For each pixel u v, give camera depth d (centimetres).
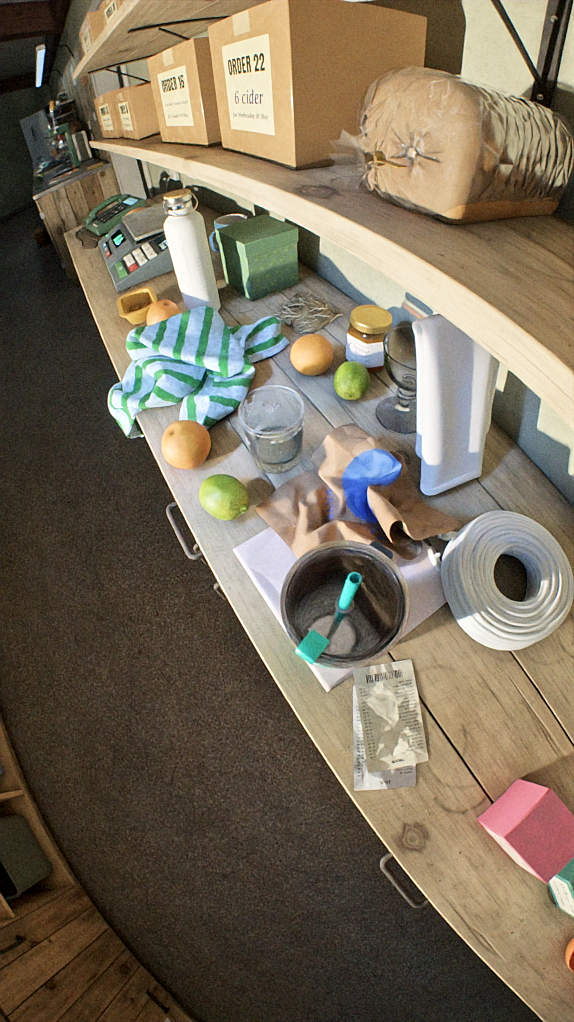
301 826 99.8
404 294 59.1
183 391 57.5
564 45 10.4
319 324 66.9
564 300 18.3
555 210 28.0
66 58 124.9
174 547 145.7
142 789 105.1
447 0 13.0
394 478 44.9
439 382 38.3
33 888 73.4
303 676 41.0
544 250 21.9
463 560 40.4
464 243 21.2
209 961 71.6
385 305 65.2
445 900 27.4
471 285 18.4
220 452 55.0
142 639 129.6
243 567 47.1
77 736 112.7
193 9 22.5
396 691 39.7
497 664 40.3
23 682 120.8
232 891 88.2
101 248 87.9
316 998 61.9
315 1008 58.7
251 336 62.4
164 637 130.0
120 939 73.0
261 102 25.6
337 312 69.3
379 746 37.0
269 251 64.6
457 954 68.2
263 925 81.3
